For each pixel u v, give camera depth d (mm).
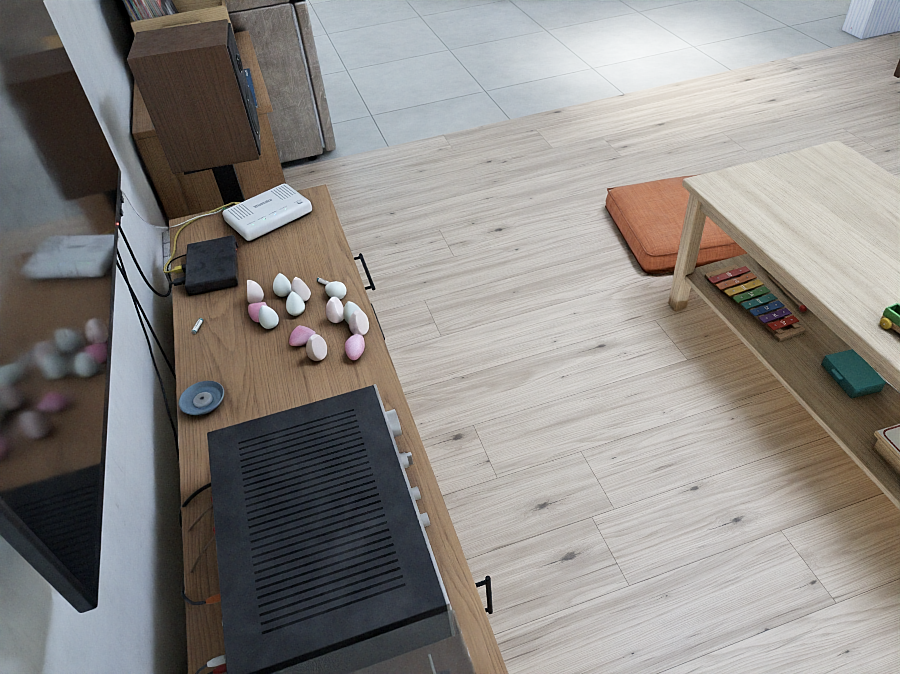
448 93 3521
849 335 1498
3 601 733
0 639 709
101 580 996
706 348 2110
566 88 3466
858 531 1645
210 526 1180
